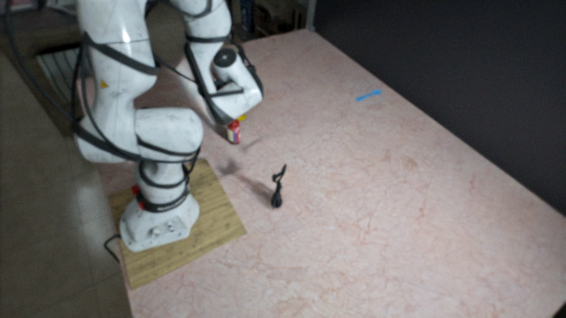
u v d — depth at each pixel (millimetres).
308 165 1055
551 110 899
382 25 1326
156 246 811
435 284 797
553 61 854
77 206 1894
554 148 927
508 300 780
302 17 2070
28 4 1767
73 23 1675
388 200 974
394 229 902
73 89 539
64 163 2119
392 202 969
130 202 898
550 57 857
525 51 903
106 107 546
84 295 1547
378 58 1414
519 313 760
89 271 1630
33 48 1642
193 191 939
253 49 1585
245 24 3132
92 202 1920
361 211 939
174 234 827
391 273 810
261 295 752
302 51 1602
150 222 770
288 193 969
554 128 909
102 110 549
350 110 1282
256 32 2776
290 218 906
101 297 1546
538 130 947
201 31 663
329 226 896
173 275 772
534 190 1021
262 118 1212
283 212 919
